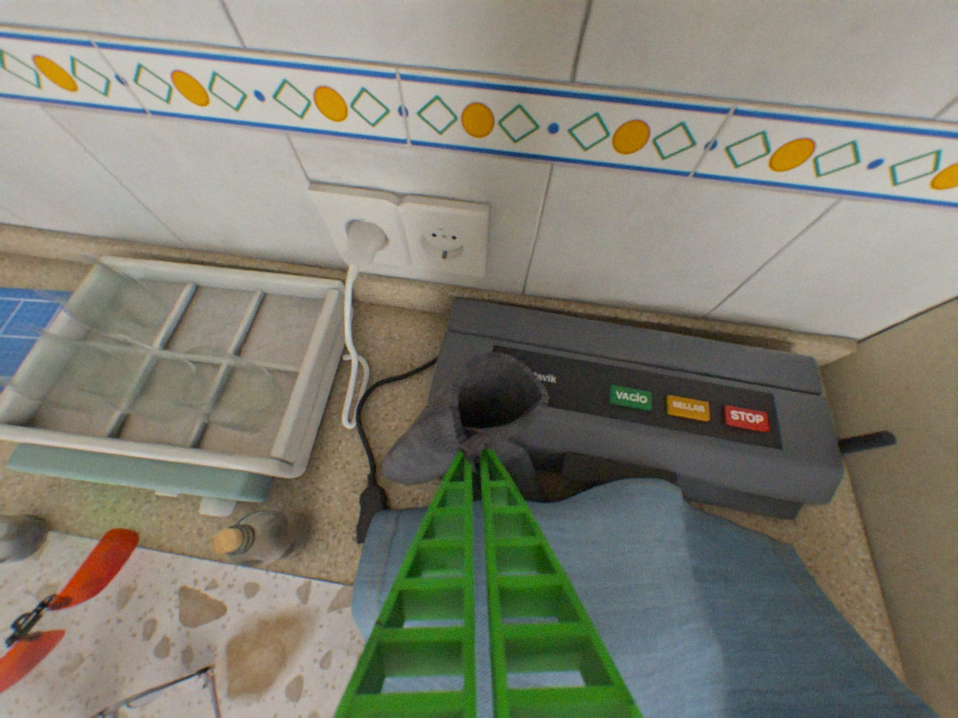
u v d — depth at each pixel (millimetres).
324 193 289
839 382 389
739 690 249
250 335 367
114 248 410
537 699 80
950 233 250
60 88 253
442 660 96
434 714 79
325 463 354
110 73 237
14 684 277
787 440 300
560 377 321
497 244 329
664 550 252
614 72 195
